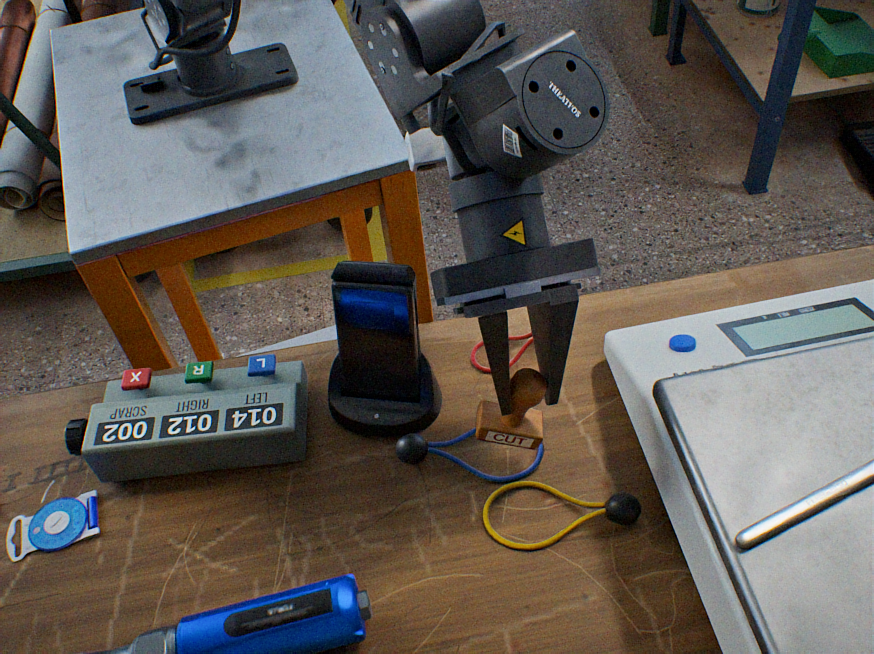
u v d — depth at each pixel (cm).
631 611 57.7
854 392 54.9
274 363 68.0
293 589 56.3
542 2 278.0
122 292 85.1
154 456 64.3
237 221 84.2
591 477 64.5
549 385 58.6
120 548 63.1
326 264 205.9
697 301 75.2
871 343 57.3
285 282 202.9
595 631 57.0
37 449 69.3
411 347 64.4
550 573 59.8
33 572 62.3
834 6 221.8
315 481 65.8
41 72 220.7
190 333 145.5
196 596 60.3
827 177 215.2
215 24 90.2
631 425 67.3
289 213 85.8
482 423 61.3
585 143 47.7
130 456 64.1
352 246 144.6
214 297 201.1
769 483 51.1
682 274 196.8
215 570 61.5
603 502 61.6
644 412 61.7
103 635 58.9
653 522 61.8
